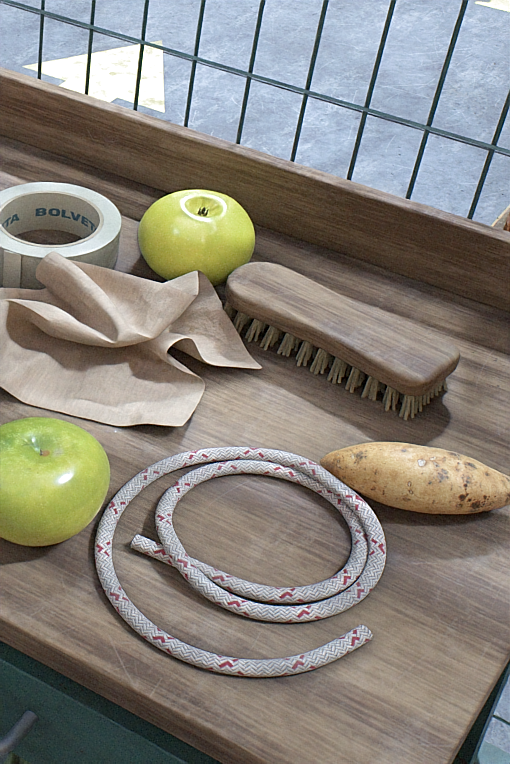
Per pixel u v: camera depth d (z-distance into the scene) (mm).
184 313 1164
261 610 935
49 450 964
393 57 3036
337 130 2804
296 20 3160
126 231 1267
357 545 979
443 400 1105
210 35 3099
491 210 2601
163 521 981
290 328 1115
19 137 1374
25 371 1095
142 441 1062
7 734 998
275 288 1136
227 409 1091
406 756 870
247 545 988
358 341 1088
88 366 1115
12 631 939
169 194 1207
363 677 910
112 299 1132
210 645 924
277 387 1111
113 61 3000
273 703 893
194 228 1163
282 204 1248
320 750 870
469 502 987
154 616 940
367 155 2736
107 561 962
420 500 987
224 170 1261
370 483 997
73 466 948
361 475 1000
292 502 1019
